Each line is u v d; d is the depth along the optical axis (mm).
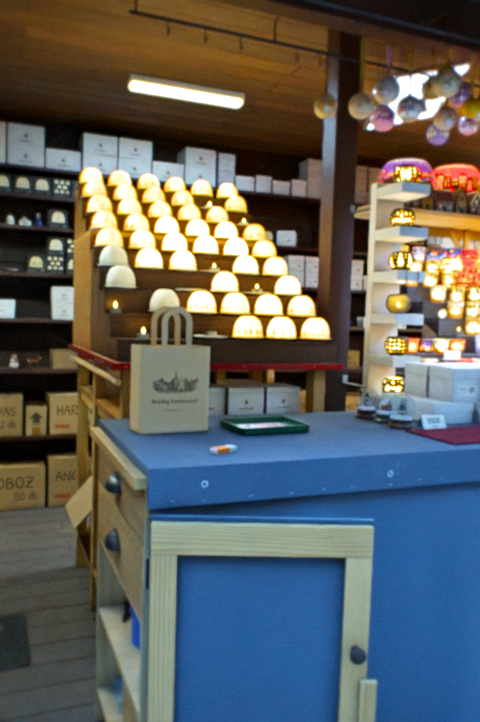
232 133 3995
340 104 2412
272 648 1237
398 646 1511
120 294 2163
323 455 1395
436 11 2089
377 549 1464
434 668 1552
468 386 1919
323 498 1390
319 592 1232
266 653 1238
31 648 2236
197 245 2529
